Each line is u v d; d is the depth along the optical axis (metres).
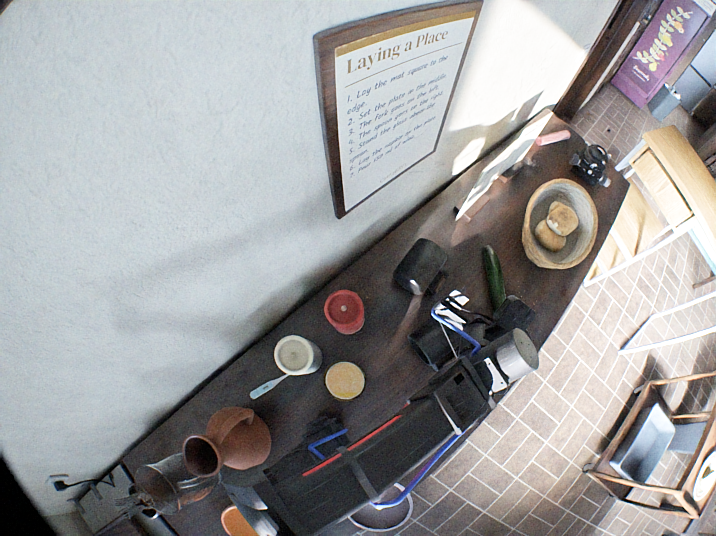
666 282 1.893
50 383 0.110
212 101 0.178
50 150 0.075
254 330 0.556
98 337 0.185
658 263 1.964
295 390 0.536
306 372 0.484
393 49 0.270
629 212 1.489
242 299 0.430
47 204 0.087
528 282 0.737
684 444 1.048
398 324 0.642
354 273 0.679
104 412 0.230
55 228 0.101
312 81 0.246
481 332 0.421
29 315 0.082
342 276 0.671
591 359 1.529
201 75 0.155
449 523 1.000
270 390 0.525
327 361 0.579
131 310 0.223
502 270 0.741
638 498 1.042
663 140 1.069
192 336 0.368
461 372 0.310
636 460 1.102
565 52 0.771
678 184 0.975
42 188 0.079
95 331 0.178
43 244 0.092
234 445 0.335
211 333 0.413
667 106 2.907
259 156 0.264
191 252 0.267
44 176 0.077
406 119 0.402
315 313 0.621
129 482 0.286
